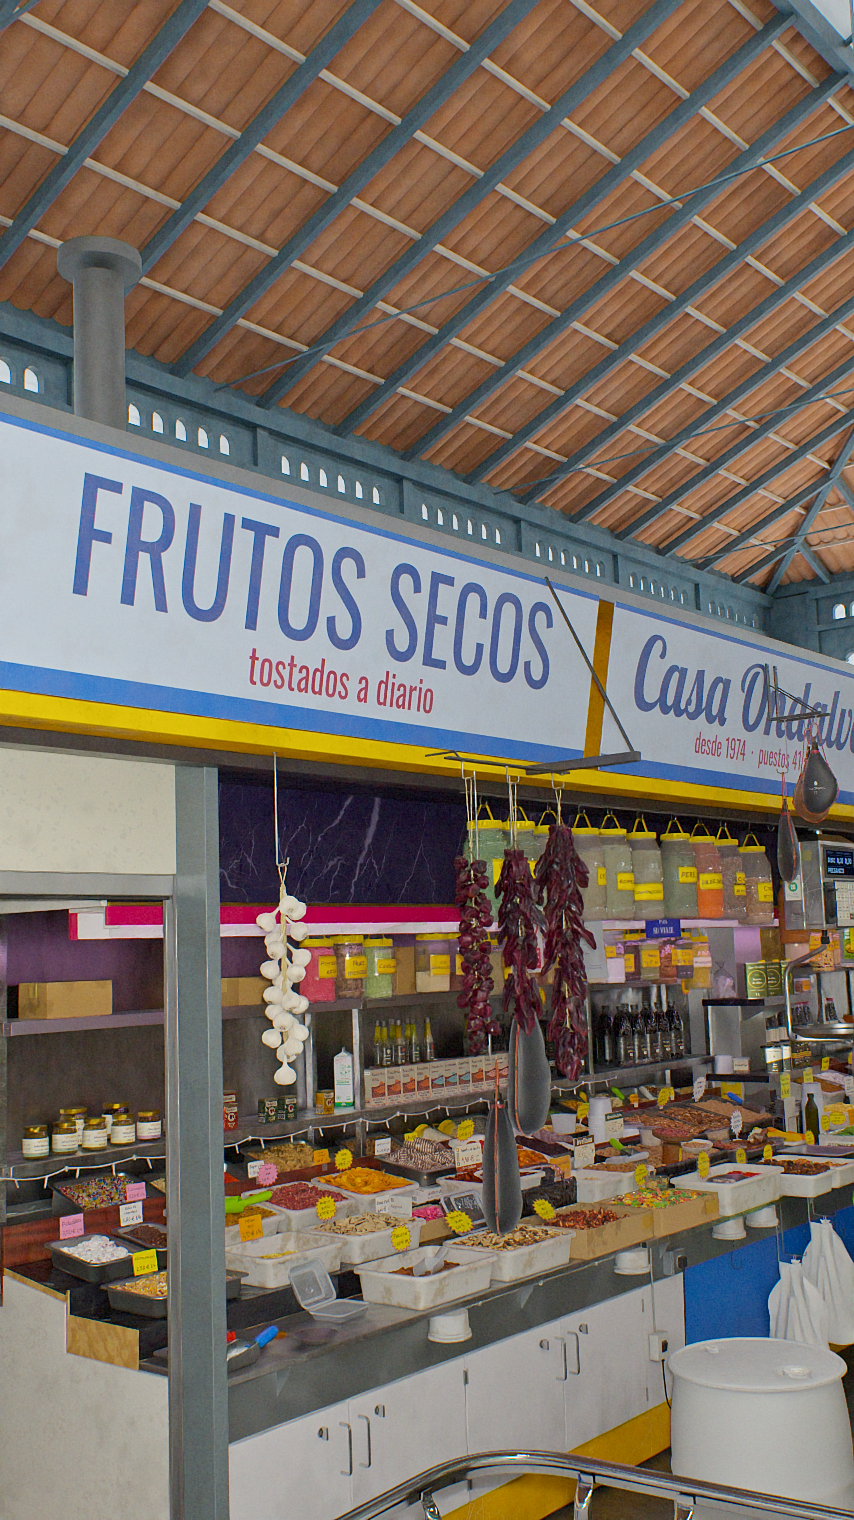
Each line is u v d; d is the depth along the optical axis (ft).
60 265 23.250
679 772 16.982
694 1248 18.021
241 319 46.783
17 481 9.870
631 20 41.498
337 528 12.296
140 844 12.079
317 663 12.224
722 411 61.059
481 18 39.505
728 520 71.765
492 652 14.069
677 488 66.698
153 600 10.838
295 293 46.776
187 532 11.044
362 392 52.634
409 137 41.613
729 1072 24.468
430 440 55.761
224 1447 11.580
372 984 17.276
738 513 71.524
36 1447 13.244
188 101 38.646
